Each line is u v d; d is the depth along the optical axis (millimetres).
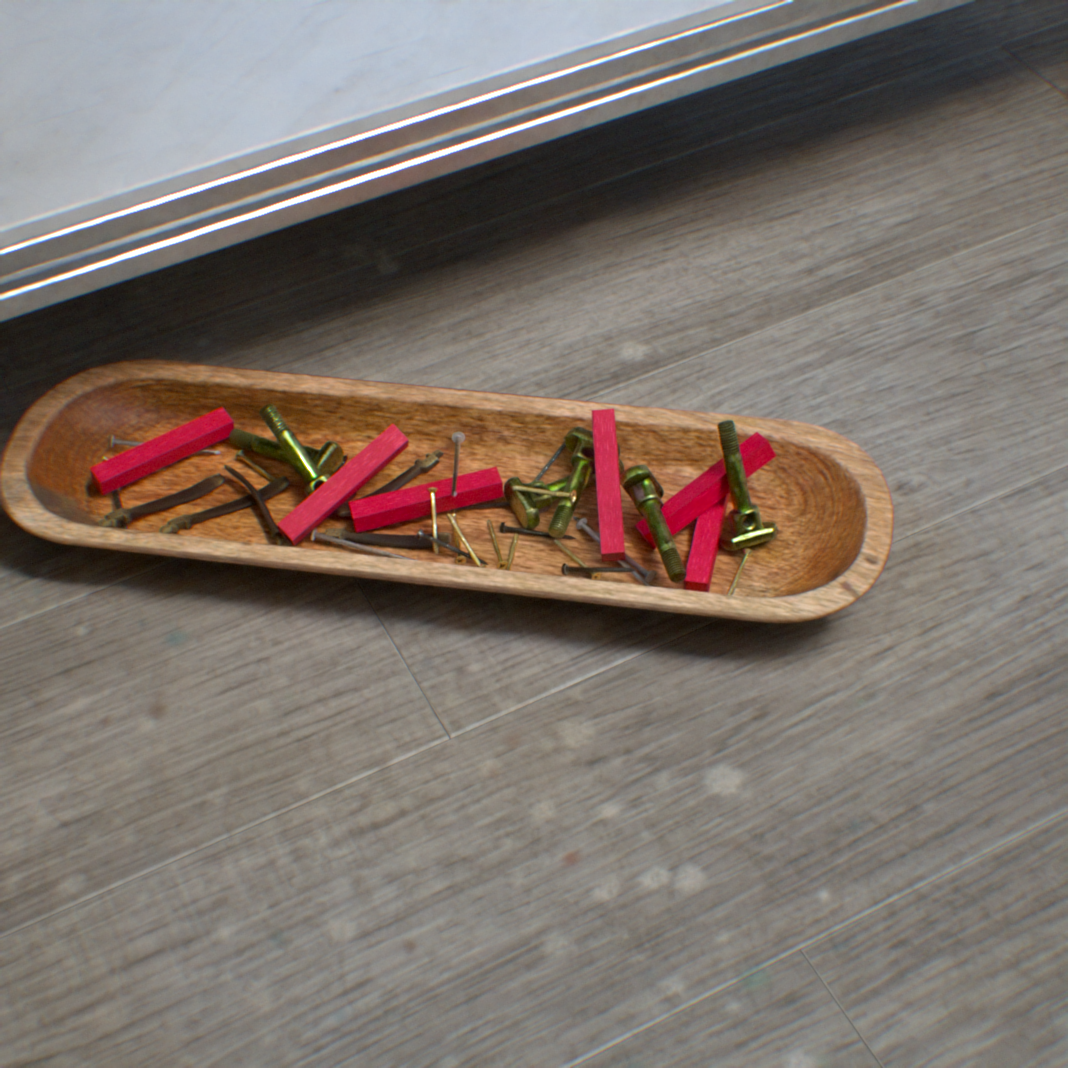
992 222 1176
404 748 900
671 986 805
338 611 964
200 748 904
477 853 856
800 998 799
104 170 854
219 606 969
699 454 984
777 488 975
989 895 831
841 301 1129
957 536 986
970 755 886
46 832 873
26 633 960
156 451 987
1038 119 1254
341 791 883
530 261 1164
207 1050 791
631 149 1245
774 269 1150
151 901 844
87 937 832
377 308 1136
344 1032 795
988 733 894
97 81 907
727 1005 798
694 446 983
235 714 918
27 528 943
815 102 1277
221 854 861
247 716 917
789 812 866
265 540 965
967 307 1118
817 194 1203
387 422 1009
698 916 829
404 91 891
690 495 942
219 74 907
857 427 1048
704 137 1252
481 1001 803
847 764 884
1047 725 896
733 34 958
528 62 906
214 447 1016
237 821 873
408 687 927
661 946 819
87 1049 793
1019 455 1027
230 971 817
